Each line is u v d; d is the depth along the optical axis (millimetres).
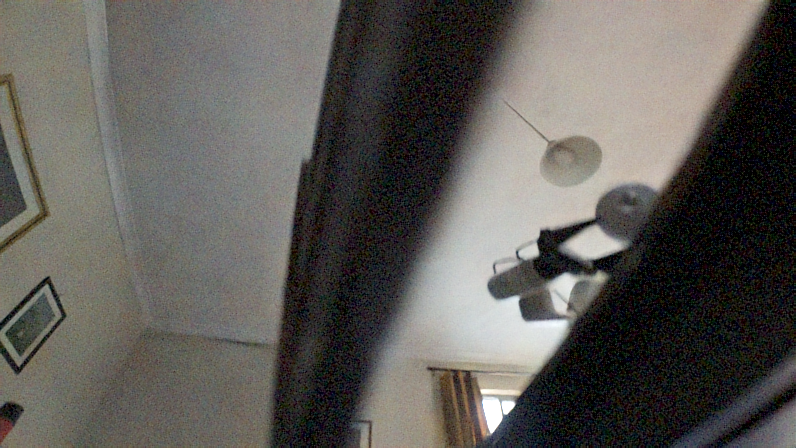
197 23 1790
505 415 414
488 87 57
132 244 2532
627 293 285
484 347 3210
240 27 1809
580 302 884
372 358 94
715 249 260
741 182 230
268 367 2863
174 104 2020
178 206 2390
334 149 174
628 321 304
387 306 83
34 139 1559
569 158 1262
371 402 2743
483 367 3180
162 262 2652
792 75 189
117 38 1810
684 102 2027
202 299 2860
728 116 206
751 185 231
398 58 55
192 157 2201
